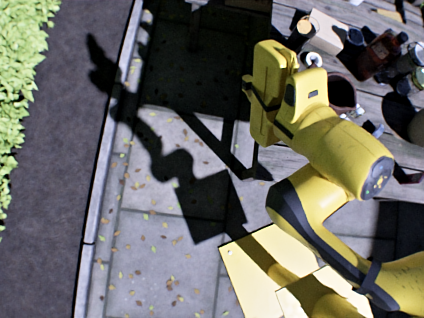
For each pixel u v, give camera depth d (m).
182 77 1.502
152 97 1.460
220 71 1.542
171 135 1.448
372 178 0.304
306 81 0.350
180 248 1.379
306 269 1.457
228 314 1.372
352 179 0.314
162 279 1.345
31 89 1.244
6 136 1.152
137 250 1.344
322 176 0.392
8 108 1.118
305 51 0.804
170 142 1.443
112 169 1.377
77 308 1.216
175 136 1.451
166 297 1.336
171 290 1.344
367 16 0.870
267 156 0.740
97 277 1.296
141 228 1.362
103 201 1.350
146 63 1.480
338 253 0.345
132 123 1.424
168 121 1.454
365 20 0.866
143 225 1.365
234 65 1.561
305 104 0.367
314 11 0.773
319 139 0.344
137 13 1.460
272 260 1.434
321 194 0.382
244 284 1.394
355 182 0.312
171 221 1.390
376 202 1.595
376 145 0.310
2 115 1.067
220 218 1.432
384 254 1.560
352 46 0.832
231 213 1.445
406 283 0.296
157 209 1.387
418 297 0.285
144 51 1.486
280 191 0.396
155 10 1.528
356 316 0.724
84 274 1.244
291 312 0.865
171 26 1.532
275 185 0.417
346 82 0.619
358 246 1.538
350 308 0.785
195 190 1.430
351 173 0.313
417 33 0.905
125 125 1.416
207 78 1.524
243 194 1.469
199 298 1.361
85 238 1.267
